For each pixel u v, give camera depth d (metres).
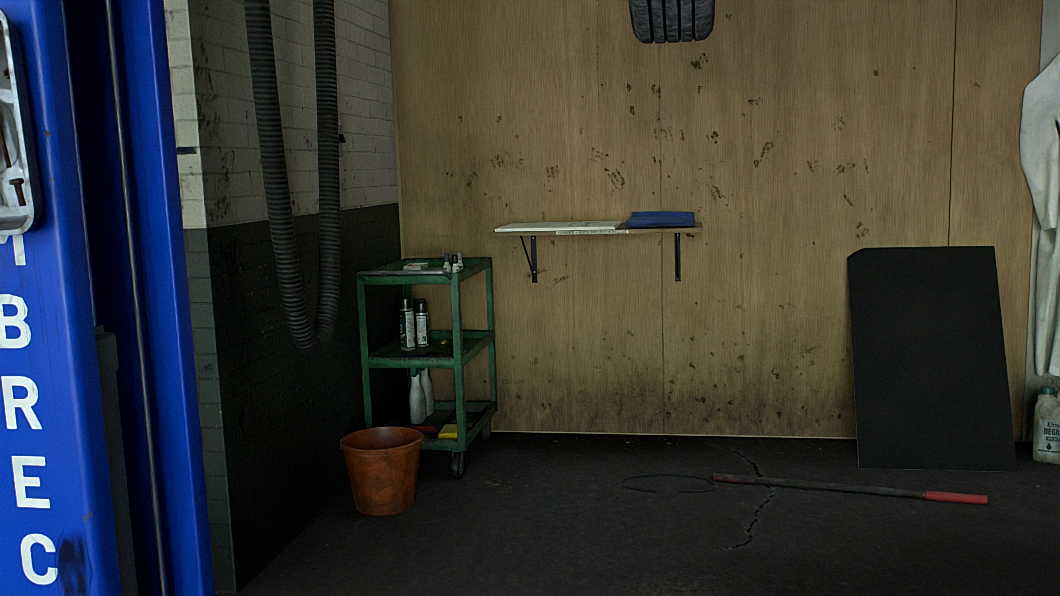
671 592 2.686
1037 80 3.687
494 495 3.534
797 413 4.105
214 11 2.658
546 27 4.052
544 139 4.126
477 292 4.287
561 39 4.048
